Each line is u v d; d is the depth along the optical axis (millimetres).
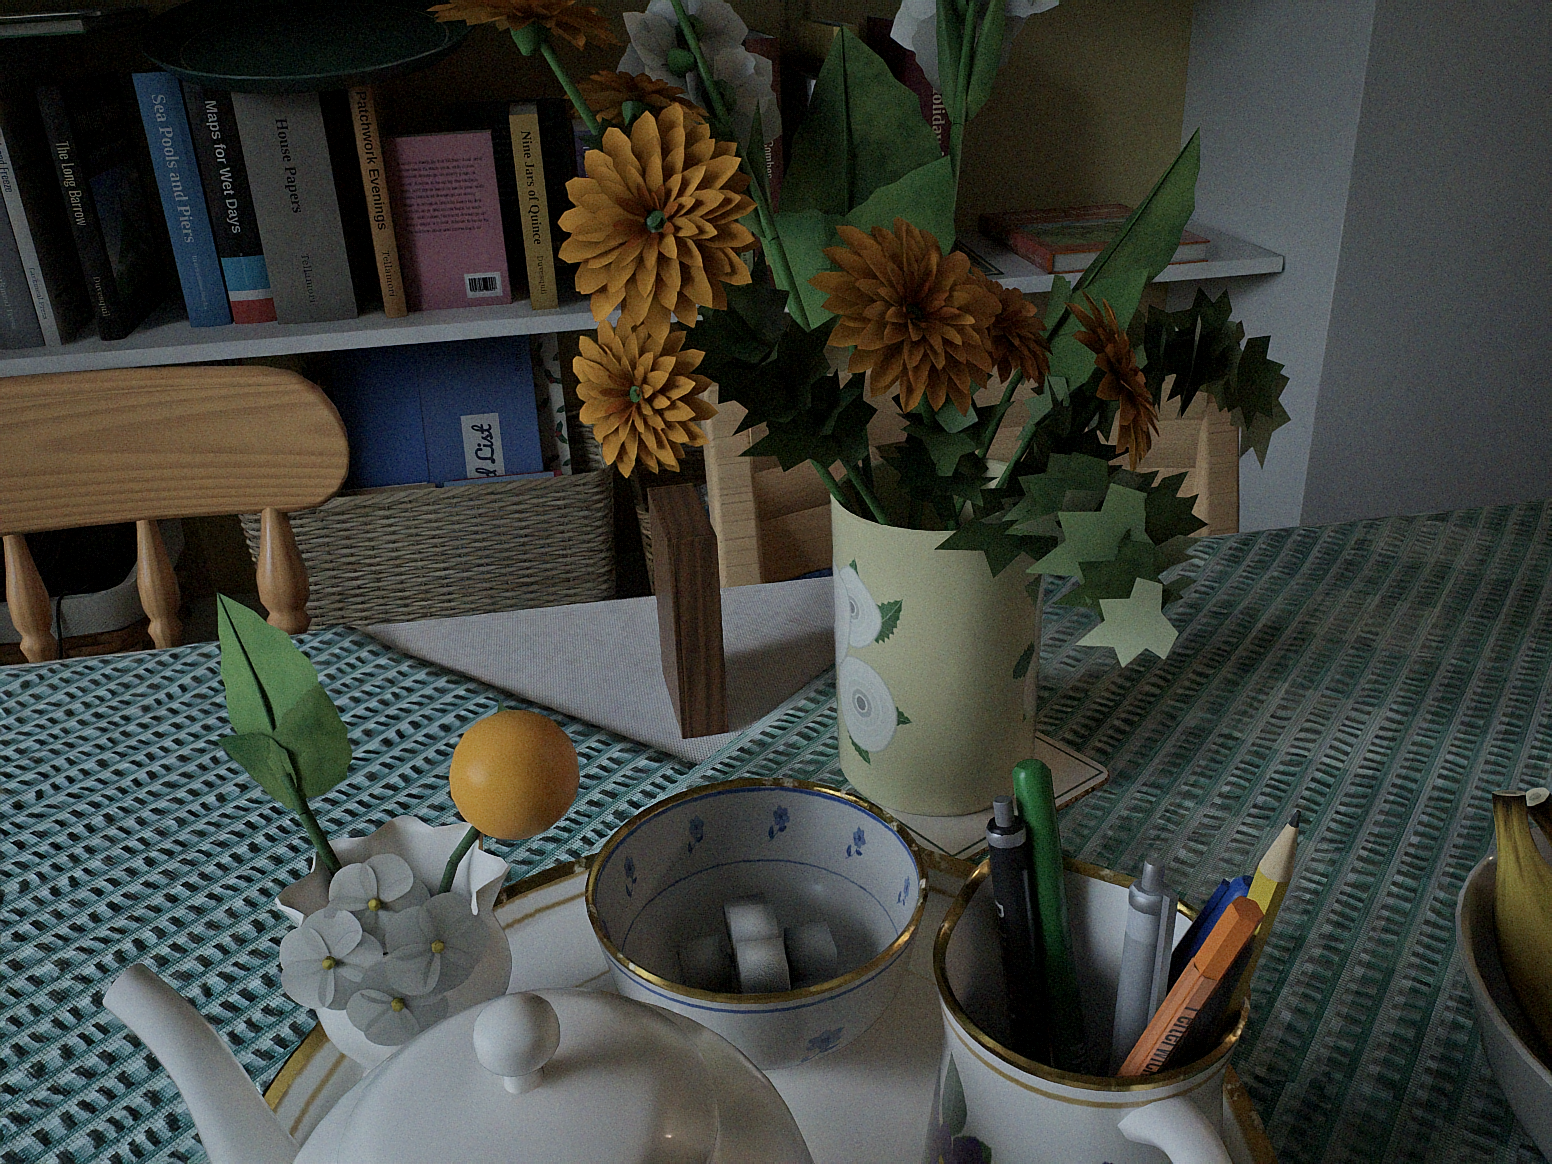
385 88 1415
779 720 669
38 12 1302
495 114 1451
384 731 675
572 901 541
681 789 613
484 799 424
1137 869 554
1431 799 592
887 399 884
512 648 759
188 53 1292
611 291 429
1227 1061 311
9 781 648
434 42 1319
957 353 433
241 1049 482
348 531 1447
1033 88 1637
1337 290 1400
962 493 493
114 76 1409
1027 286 1440
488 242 1387
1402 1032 466
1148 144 1692
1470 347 1456
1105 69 1642
